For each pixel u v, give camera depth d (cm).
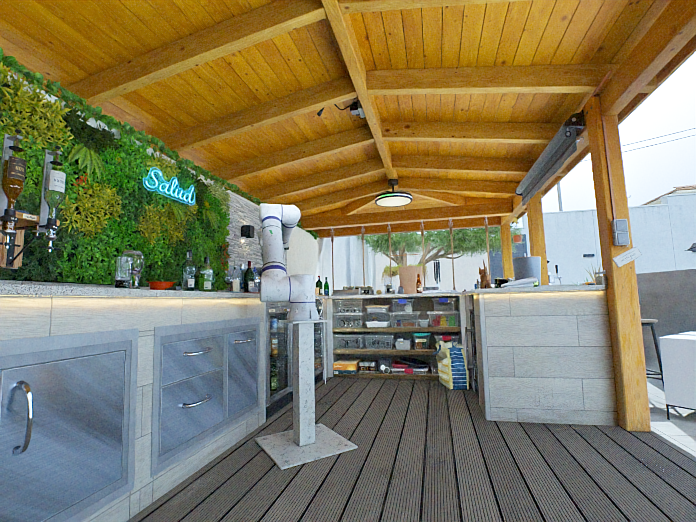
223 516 137.8
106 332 130.2
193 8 192.2
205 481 165.3
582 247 1119.7
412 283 428.0
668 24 162.0
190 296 173.5
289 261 511.5
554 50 220.4
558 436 208.6
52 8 176.7
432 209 513.1
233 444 208.0
